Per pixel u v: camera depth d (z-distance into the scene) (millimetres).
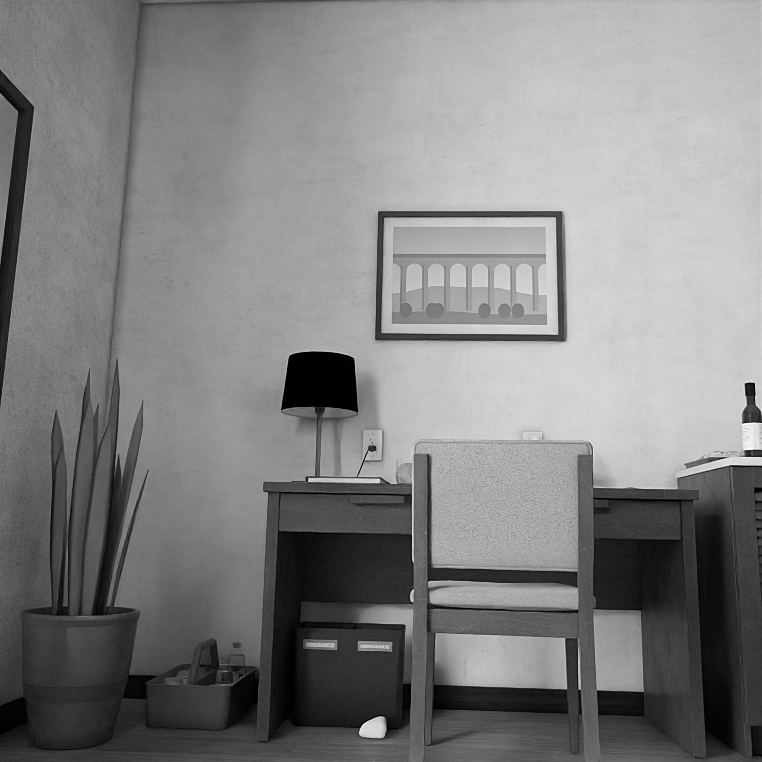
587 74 3276
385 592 2862
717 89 3233
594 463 2979
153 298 3197
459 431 3029
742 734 2299
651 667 2686
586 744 1855
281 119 3314
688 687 2304
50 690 2191
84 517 2362
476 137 3251
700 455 2963
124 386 3134
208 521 3017
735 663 2357
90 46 2942
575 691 2300
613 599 2815
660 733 2550
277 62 3364
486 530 2008
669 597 2494
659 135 3209
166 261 3223
